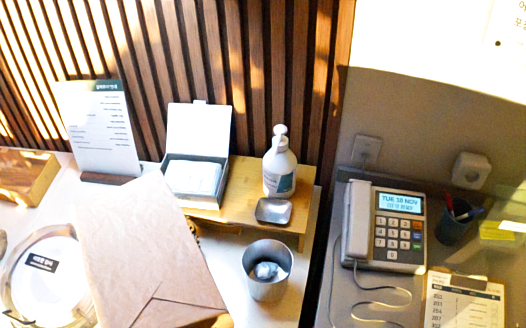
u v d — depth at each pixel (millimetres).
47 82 916
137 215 526
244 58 757
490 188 835
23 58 839
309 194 866
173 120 879
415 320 729
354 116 792
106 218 525
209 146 881
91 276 471
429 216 876
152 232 510
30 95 960
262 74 763
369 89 725
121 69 842
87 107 890
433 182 881
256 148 947
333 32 658
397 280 786
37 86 930
